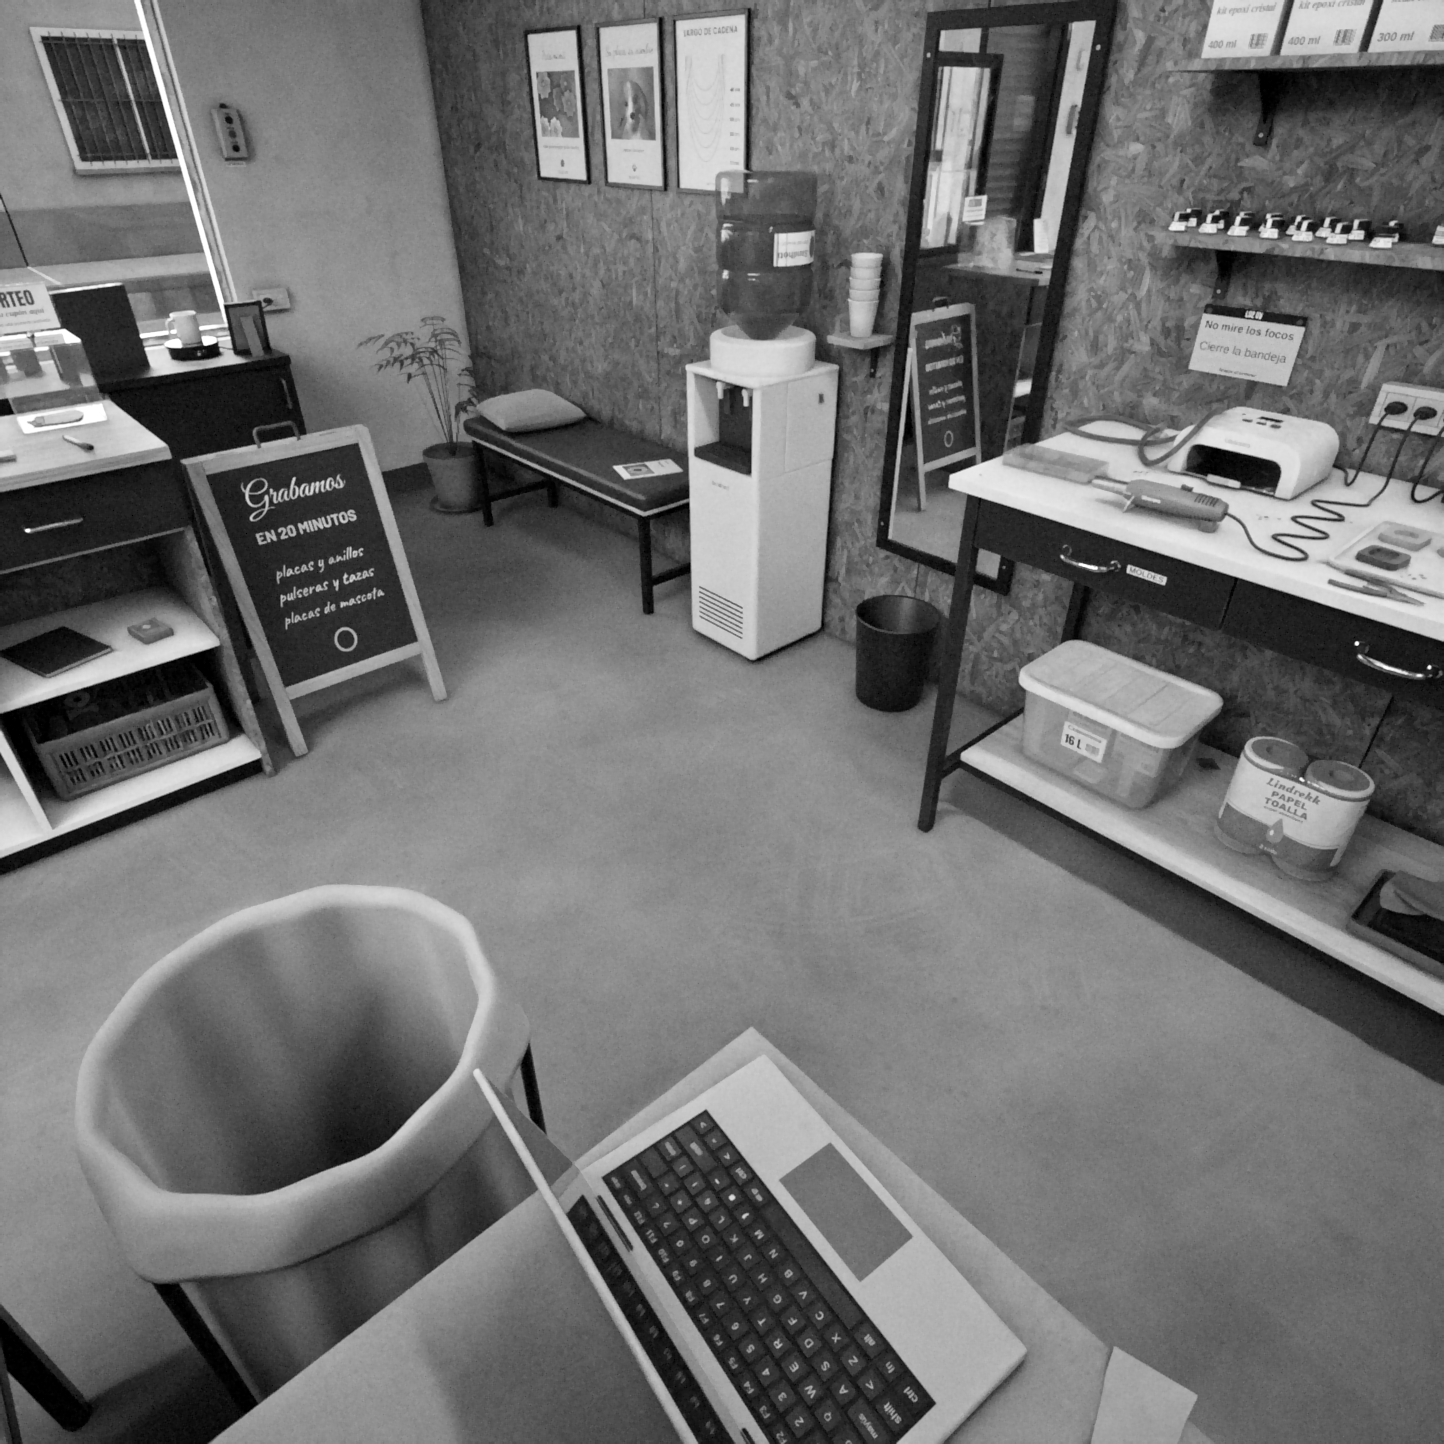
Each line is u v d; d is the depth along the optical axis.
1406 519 1.599
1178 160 1.850
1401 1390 1.286
